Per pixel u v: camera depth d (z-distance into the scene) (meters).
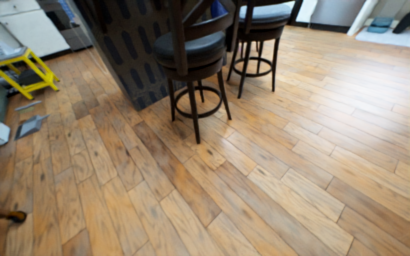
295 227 0.714
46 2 2.362
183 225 0.766
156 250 0.708
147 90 1.390
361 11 1.968
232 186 0.875
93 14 0.850
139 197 0.886
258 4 0.887
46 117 1.468
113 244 0.741
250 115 1.260
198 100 1.476
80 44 2.884
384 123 1.067
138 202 0.867
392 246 0.636
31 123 1.491
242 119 1.237
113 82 1.920
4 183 1.048
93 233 0.783
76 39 2.811
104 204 0.879
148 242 0.732
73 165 1.093
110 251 0.723
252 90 1.498
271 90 1.466
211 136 1.147
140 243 0.733
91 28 0.916
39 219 0.859
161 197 0.873
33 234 0.809
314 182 0.844
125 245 0.734
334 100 1.280
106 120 1.409
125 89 1.252
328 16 2.224
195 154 1.051
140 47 1.154
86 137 1.280
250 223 0.743
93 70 2.251
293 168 0.911
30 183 1.027
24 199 0.951
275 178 0.881
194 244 0.709
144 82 1.329
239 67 1.851
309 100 1.312
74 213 0.861
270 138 1.079
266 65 1.816
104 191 0.933
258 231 0.718
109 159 1.097
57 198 0.933
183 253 0.690
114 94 1.716
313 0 2.254
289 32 2.504
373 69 1.532
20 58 1.564
